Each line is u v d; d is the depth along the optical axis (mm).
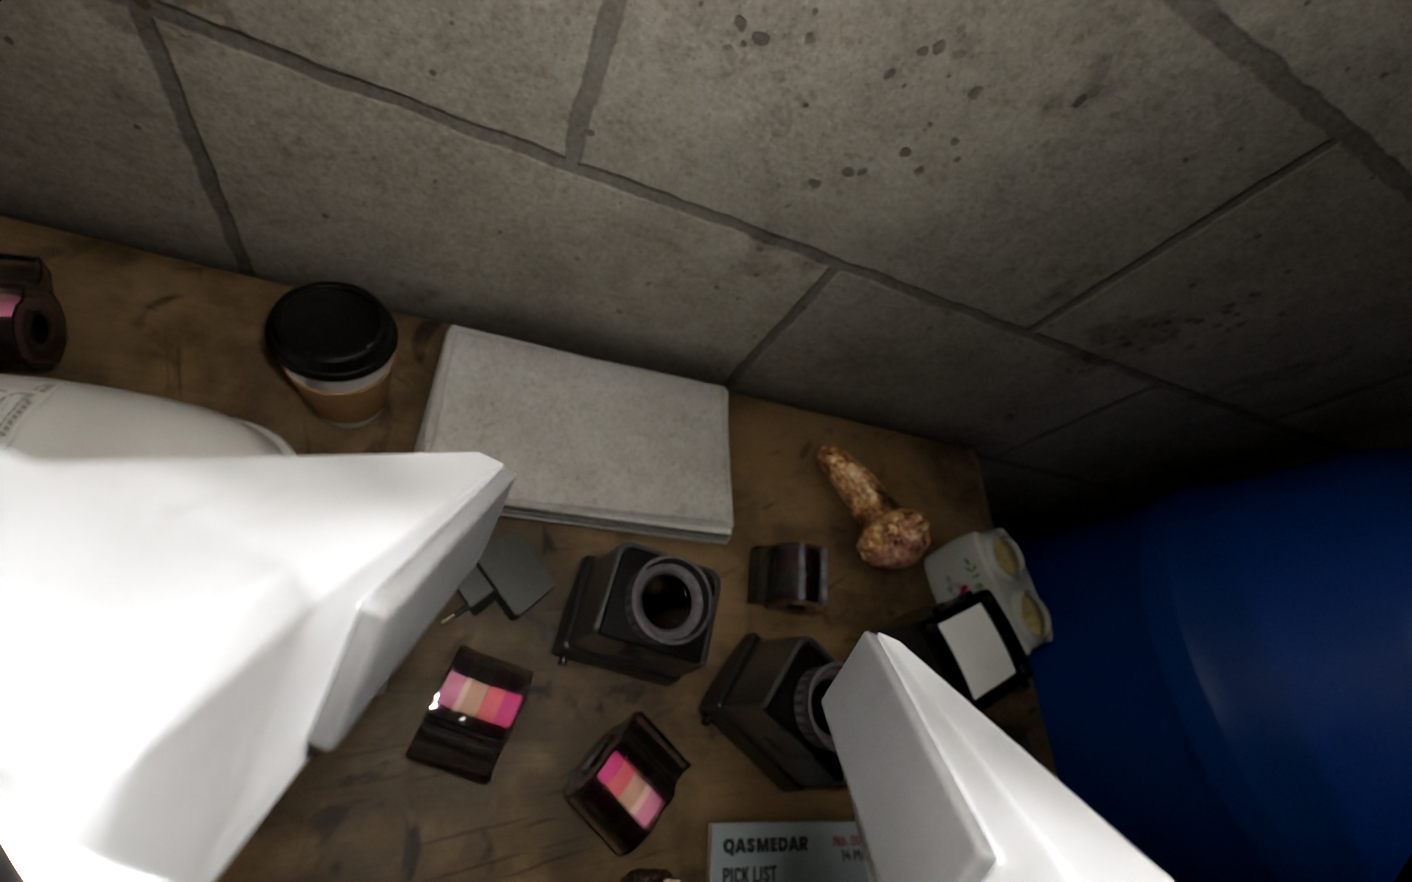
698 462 485
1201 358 527
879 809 56
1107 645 631
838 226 382
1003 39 276
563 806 355
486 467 62
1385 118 314
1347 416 633
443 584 52
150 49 279
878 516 517
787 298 448
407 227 380
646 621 336
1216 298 451
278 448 338
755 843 389
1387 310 466
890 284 434
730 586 472
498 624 384
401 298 445
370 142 323
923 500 618
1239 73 292
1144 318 473
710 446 498
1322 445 702
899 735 58
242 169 340
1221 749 525
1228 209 371
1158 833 594
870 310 462
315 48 278
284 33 272
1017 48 280
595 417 461
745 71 289
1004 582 512
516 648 382
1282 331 491
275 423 378
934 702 58
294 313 313
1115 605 641
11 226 362
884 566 514
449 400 414
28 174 342
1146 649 592
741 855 382
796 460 564
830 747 341
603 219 375
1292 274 427
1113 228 384
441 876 317
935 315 468
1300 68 290
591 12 264
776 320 474
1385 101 305
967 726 56
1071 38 276
